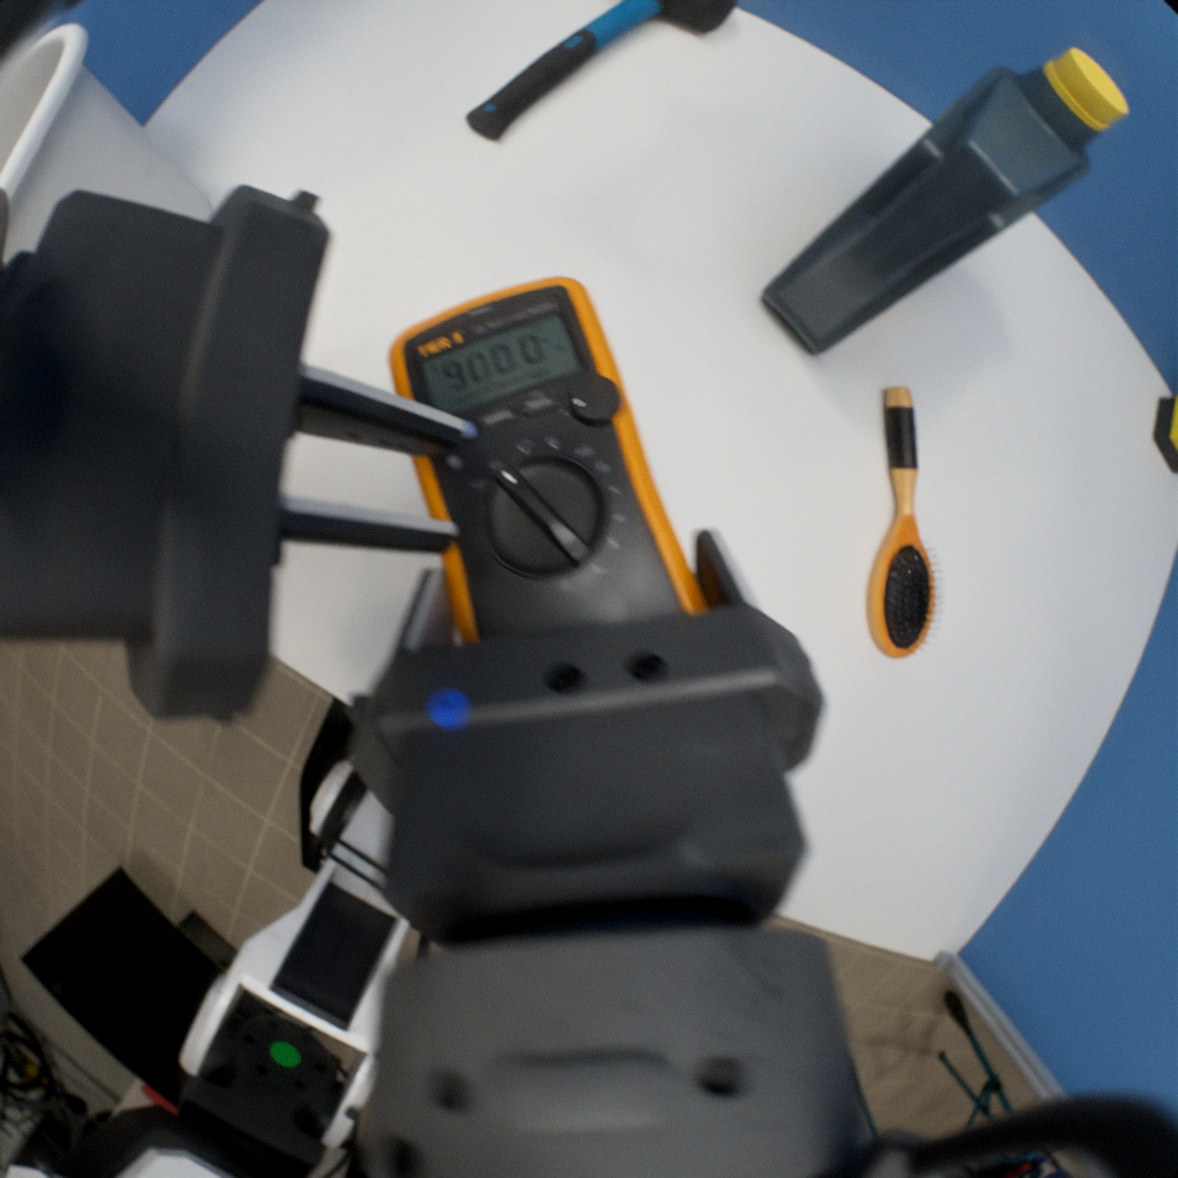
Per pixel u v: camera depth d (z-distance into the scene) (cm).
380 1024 6.8
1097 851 38.2
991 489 40.8
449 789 10.8
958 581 41.8
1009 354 39.0
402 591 41.1
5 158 15.8
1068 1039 26.3
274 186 35.7
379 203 36.5
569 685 12.2
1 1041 115.9
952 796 44.9
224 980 36.5
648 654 12.6
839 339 33.9
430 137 35.6
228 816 121.1
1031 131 14.0
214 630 8.8
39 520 6.0
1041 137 14.2
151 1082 70.7
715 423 39.8
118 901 108.9
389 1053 6.1
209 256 7.7
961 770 44.5
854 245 22.7
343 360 38.5
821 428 39.9
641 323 38.6
